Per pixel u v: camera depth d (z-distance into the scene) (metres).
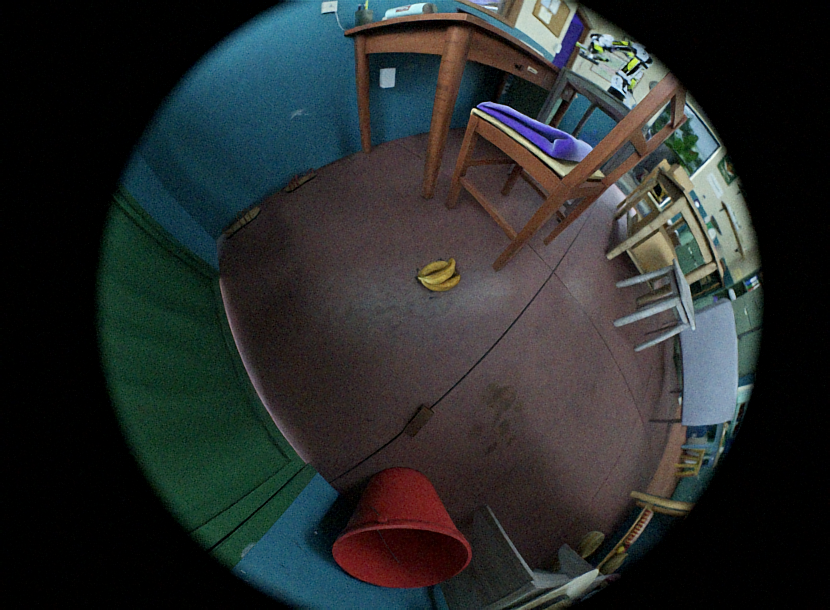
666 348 0.800
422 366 0.567
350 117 0.657
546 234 0.845
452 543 0.215
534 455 0.499
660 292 0.642
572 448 0.512
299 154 0.652
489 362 0.597
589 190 0.381
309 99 0.431
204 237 0.474
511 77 0.799
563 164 0.327
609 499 0.383
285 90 0.314
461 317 0.635
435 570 0.146
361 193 0.764
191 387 0.195
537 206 0.918
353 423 0.480
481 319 0.642
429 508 0.256
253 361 0.477
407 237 0.711
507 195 0.900
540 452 0.504
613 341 0.706
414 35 0.197
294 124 0.495
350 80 0.455
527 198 0.927
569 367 0.628
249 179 0.540
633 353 0.708
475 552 0.227
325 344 0.545
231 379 0.367
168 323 0.189
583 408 0.576
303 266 0.616
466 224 0.774
